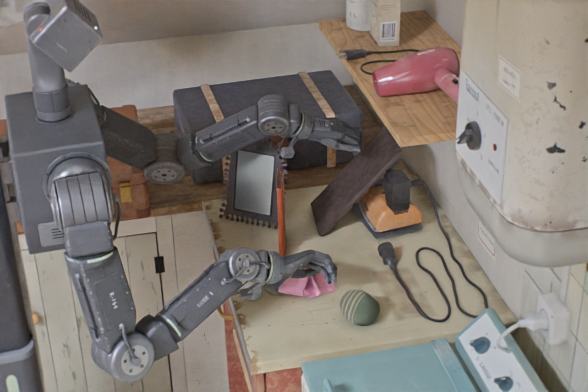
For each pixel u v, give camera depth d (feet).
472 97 4.888
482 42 4.708
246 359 6.894
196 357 9.505
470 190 5.158
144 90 10.176
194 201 8.662
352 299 6.986
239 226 8.178
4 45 9.532
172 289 9.078
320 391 6.387
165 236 8.801
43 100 6.262
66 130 6.253
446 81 6.557
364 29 7.726
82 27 6.001
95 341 6.296
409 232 8.033
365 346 6.857
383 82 6.648
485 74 4.722
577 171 4.489
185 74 10.184
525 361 6.252
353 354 6.867
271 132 7.459
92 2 9.075
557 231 4.660
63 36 5.997
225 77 10.288
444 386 6.395
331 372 6.538
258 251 6.802
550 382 6.595
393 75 6.644
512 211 4.668
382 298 7.303
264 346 6.880
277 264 6.816
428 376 6.479
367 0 7.613
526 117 4.413
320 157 9.024
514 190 4.614
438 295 7.315
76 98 6.644
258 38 10.160
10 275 6.522
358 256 7.767
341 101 9.100
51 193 5.908
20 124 6.341
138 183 8.294
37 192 6.162
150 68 10.077
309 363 6.620
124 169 8.209
